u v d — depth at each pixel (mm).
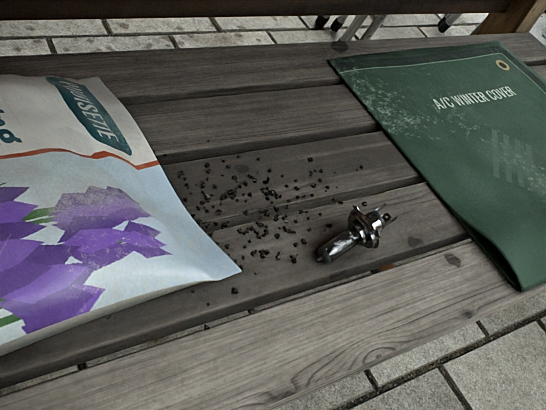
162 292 440
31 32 1036
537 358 910
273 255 526
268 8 764
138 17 679
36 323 376
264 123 643
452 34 1562
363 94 736
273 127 643
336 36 1362
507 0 1010
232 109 641
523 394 856
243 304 489
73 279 389
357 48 811
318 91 715
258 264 514
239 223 560
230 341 457
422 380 818
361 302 523
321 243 554
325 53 777
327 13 823
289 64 733
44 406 383
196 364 436
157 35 1153
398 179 655
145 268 418
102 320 435
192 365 434
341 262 546
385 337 506
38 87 487
